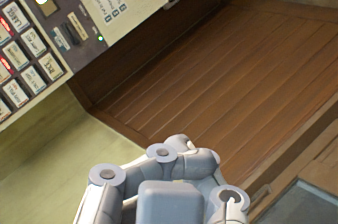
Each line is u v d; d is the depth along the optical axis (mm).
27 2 1884
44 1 1914
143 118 2286
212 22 2690
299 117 1836
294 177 1722
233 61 2312
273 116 1904
